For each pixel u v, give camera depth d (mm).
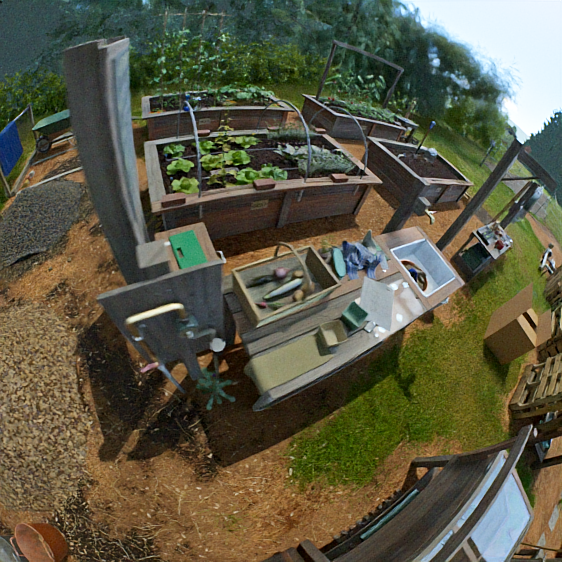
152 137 3072
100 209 574
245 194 2067
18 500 522
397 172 3695
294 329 1157
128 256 775
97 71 289
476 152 11828
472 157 9733
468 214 1791
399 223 1755
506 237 3271
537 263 4816
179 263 1691
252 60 5634
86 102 330
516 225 5548
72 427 1128
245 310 1129
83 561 519
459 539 431
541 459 1479
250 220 2502
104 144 441
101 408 1336
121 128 538
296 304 1083
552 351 2531
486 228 3061
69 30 2817
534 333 2085
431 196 4055
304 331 1163
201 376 1668
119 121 491
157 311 686
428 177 3852
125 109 665
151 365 923
